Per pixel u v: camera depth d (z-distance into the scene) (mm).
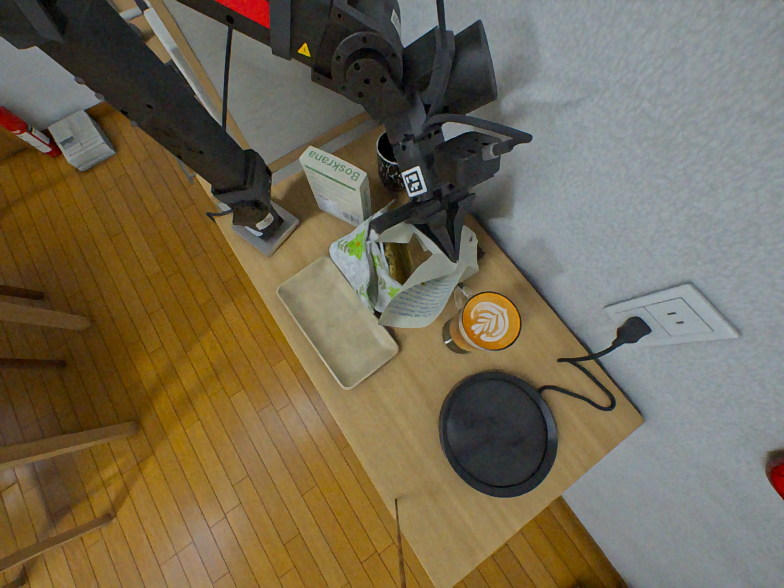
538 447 440
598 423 463
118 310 1411
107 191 1570
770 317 262
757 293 260
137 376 1335
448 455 432
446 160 249
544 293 521
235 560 1161
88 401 1309
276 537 1180
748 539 438
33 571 1154
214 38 369
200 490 1222
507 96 361
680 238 287
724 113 216
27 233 1511
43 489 1224
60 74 1463
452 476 445
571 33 268
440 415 457
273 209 500
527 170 399
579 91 290
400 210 331
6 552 1170
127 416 1293
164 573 1151
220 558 1163
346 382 467
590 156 316
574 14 258
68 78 1491
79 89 1547
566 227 398
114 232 1511
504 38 323
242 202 406
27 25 191
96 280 1448
